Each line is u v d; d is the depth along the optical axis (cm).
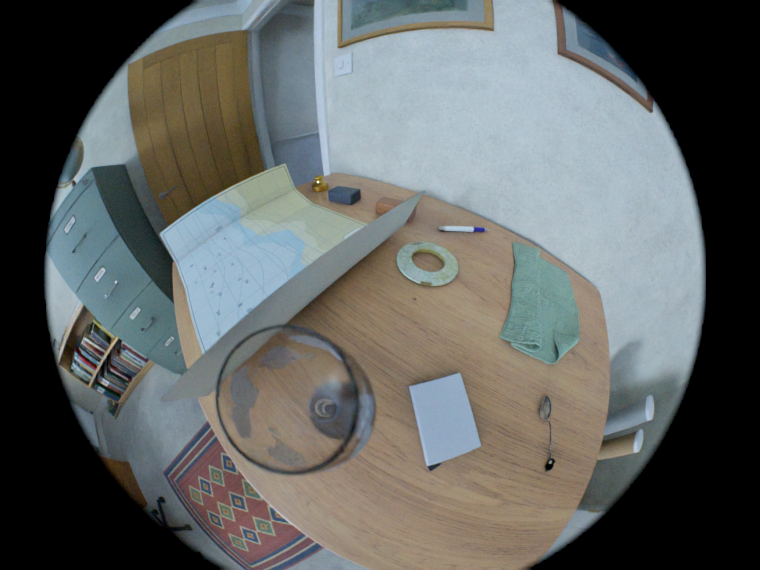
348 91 42.7
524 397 15.6
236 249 35.1
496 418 14.6
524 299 24.5
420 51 22.9
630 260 16.2
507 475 9.0
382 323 24.1
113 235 21.3
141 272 40.1
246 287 27.7
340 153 64.3
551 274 30.2
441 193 50.7
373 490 10.2
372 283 28.7
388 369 19.9
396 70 30.5
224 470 39.4
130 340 35.6
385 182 61.1
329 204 47.4
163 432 36.6
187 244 29.6
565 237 31.2
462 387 17.2
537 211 34.0
